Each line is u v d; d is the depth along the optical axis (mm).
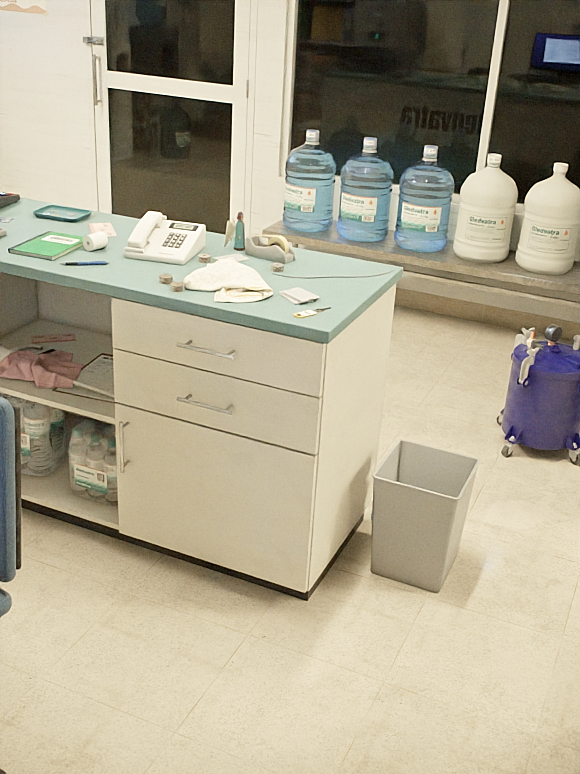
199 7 4917
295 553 2619
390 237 4785
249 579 2822
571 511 3286
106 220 3081
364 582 2857
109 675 2443
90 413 2776
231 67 4972
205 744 2252
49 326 3353
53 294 3351
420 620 2709
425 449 2920
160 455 2688
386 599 2788
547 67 4371
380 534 2815
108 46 5228
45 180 5755
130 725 2293
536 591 2862
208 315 2428
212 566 2866
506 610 2771
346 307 2458
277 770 2192
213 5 4881
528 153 4557
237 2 4813
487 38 4432
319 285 2605
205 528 2724
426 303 5019
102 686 2406
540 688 2483
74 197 5714
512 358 3584
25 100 5589
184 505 2724
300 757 2230
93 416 2776
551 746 2302
